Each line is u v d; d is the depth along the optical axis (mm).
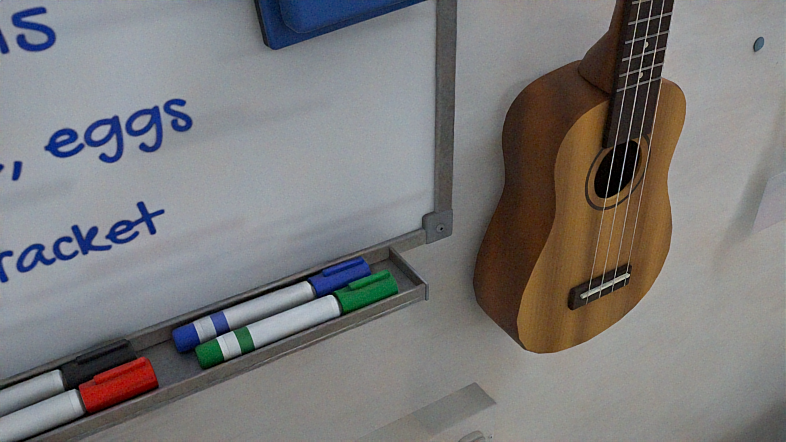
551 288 537
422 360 617
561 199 490
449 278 582
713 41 613
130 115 369
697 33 596
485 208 563
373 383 597
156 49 359
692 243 768
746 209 797
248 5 373
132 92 364
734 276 865
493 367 680
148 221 404
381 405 618
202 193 414
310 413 574
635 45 446
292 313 442
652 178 537
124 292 419
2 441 370
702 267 808
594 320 594
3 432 370
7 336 392
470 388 669
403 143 475
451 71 461
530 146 483
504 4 473
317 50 408
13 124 340
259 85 399
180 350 433
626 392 863
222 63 382
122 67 355
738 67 652
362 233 495
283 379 538
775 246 887
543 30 503
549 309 550
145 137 379
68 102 349
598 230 532
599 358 784
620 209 534
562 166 474
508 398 723
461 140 514
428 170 499
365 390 596
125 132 372
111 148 372
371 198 484
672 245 747
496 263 543
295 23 355
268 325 434
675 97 502
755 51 654
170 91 374
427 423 636
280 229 456
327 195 463
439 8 434
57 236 380
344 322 452
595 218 523
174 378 421
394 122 462
